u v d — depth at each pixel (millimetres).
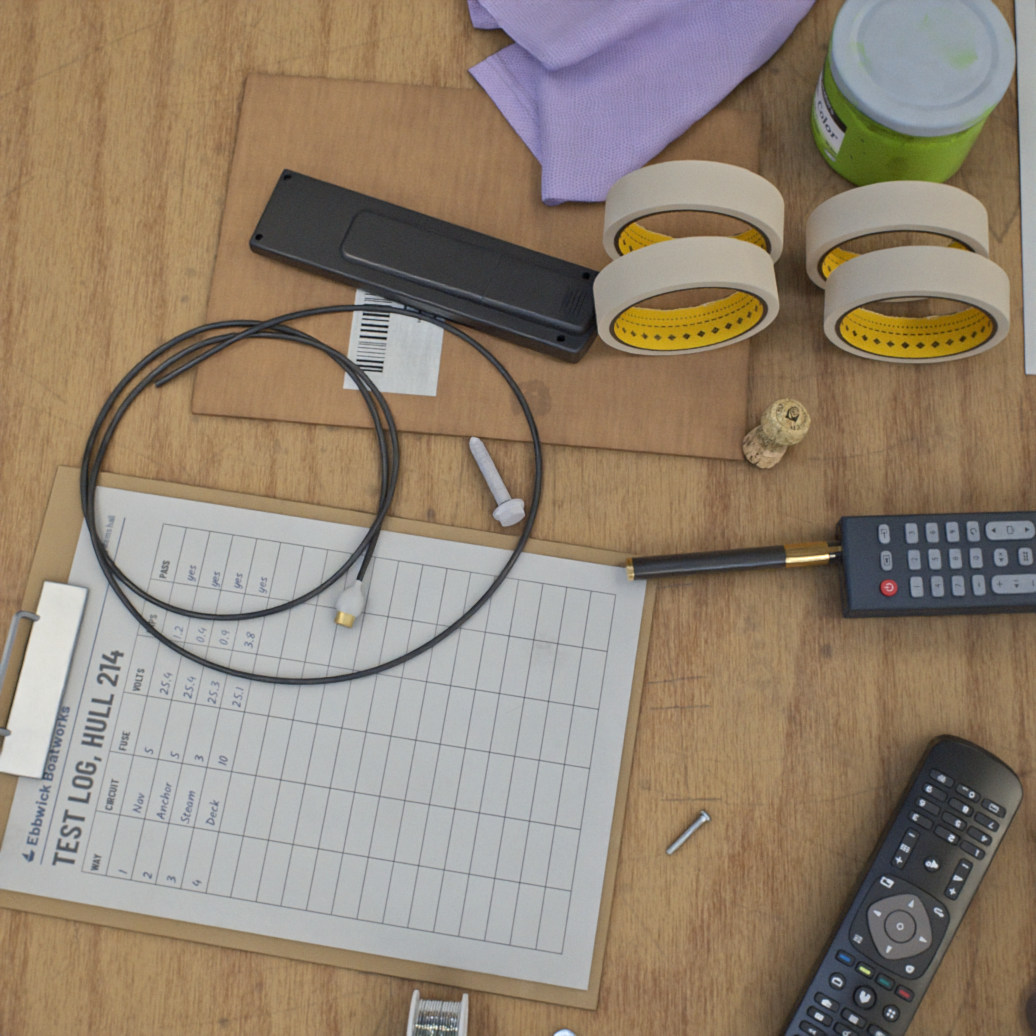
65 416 806
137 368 809
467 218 832
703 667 764
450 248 803
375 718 754
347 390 804
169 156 849
